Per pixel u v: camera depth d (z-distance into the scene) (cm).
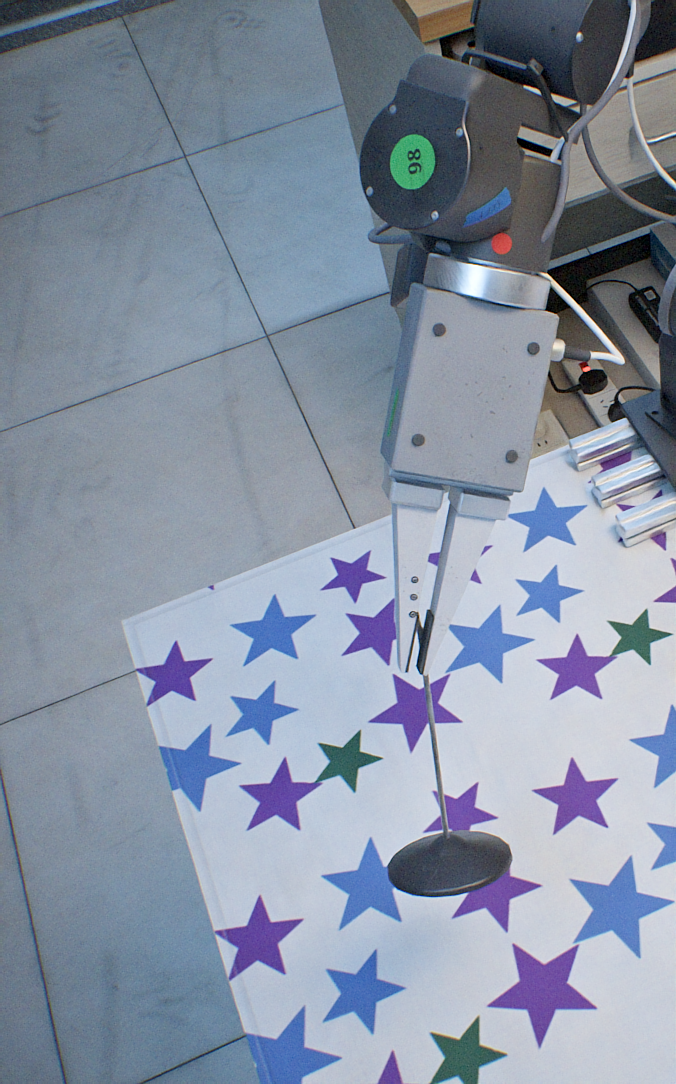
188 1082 168.1
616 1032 83.6
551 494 109.8
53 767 196.9
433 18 139.7
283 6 314.7
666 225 237.7
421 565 70.2
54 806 193.0
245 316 251.8
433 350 66.2
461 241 64.6
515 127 62.7
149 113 293.4
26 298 259.9
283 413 235.9
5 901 184.8
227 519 222.5
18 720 202.3
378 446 229.4
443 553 71.6
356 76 185.4
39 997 176.3
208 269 260.7
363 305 250.9
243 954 88.6
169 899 183.0
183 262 262.5
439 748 96.6
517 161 62.8
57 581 217.6
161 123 290.8
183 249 264.9
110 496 227.7
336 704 99.5
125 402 240.8
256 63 301.5
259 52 304.1
